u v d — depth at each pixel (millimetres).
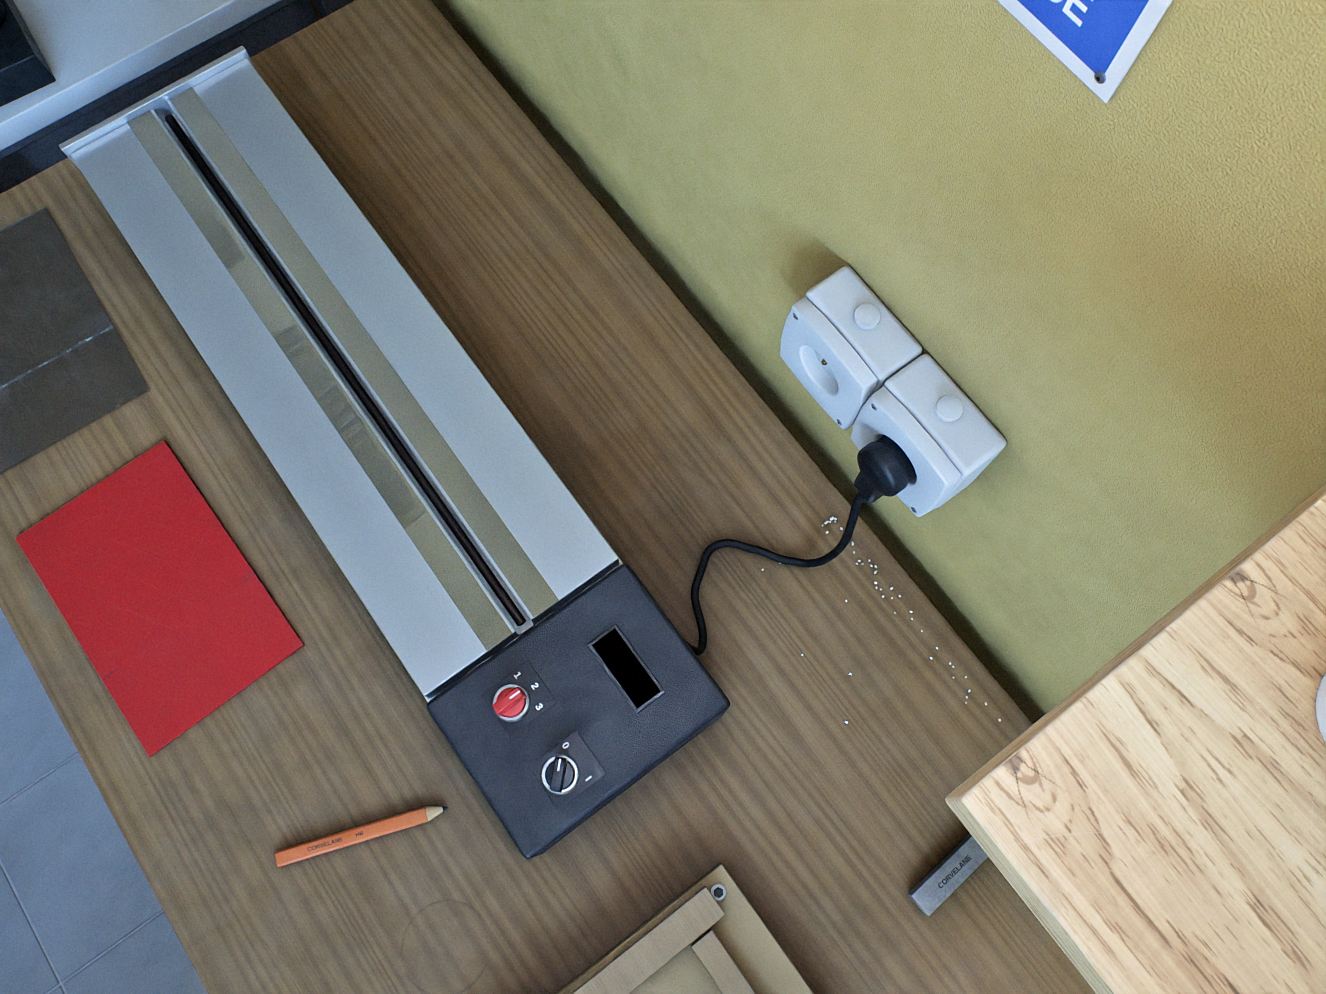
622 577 778
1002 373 594
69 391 922
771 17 578
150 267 867
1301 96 337
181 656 843
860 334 655
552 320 947
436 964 773
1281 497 458
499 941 778
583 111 934
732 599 864
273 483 895
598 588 776
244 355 841
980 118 478
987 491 700
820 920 784
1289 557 321
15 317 946
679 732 742
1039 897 289
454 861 796
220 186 905
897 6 481
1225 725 304
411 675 758
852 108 563
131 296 953
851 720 832
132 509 884
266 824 804
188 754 821
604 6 759
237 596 860
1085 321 502
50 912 1593
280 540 878
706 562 867
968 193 520
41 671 842
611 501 891
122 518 881
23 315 946
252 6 1123
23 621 855
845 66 545
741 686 840
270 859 796
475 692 750
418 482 818
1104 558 621
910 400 640
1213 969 283
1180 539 543
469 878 792
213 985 767
